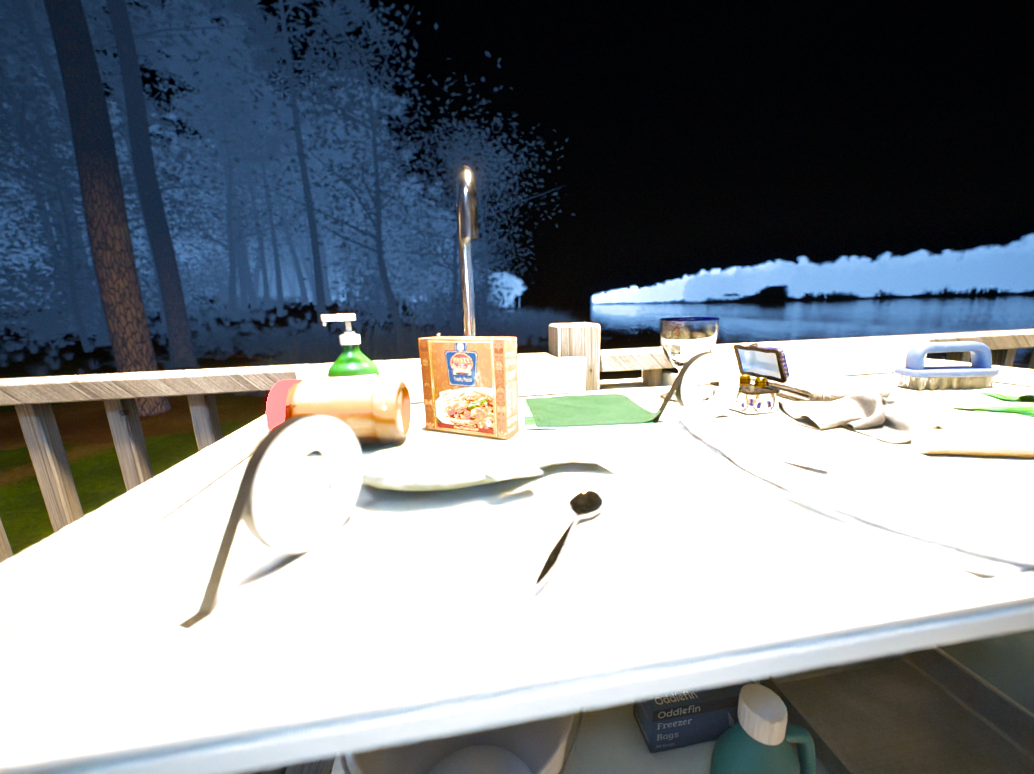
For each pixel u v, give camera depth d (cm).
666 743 67.8
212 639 21.3
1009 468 38.9
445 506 34.8
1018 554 23.8
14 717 17.4
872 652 20.8
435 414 55.3
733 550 27.5
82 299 1404.5
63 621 22.9
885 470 31.8
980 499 30.2
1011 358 99.8
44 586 24.0
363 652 20.2
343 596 24.2
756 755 47.8
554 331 80.9
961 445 41.3
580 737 70.6
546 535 30.0
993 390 58.0
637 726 72.1
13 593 22.4
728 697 67.7
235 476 42.6
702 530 30.0
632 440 50.0
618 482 38.4
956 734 69.0
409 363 75.9
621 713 74.5
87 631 22.1
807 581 24.3
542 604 23.1
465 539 29.8
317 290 1626.0
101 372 871.2
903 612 20.7
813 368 83.7
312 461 46.2
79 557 26.3
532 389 75.3
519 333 1621.4
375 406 46.3
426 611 22.8
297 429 27.2
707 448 45.3
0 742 15.6
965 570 24.8
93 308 1763.4
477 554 27.9
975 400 57.9
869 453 43.6
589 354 79.8
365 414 46.3
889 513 28.2
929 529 26.6
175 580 26.2
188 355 929.3
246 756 16.4
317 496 37.4
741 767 48.0
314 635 21.4
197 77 2030.8
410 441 52.1
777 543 28.1
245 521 24.9
